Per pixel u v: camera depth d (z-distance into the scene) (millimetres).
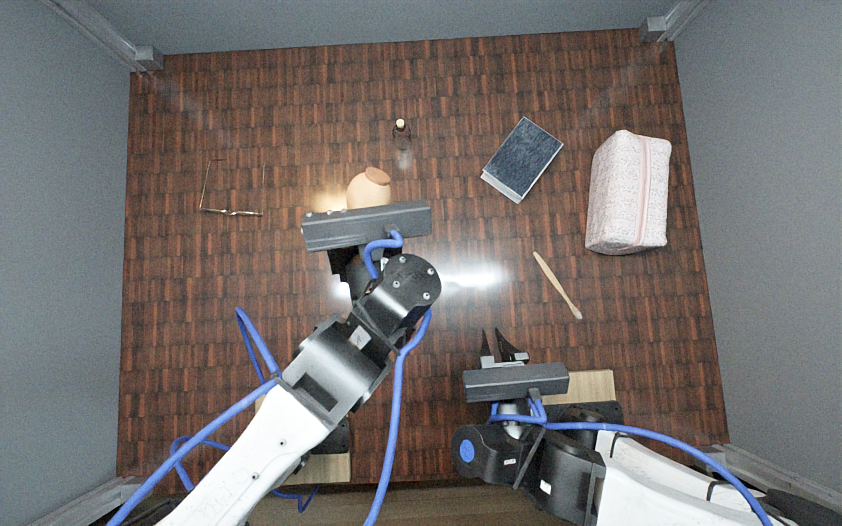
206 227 793
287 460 299
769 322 635
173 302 776
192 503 288
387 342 314
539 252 781
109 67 777
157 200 800
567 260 778
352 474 735
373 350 343
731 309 713
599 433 570
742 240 680
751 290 667
